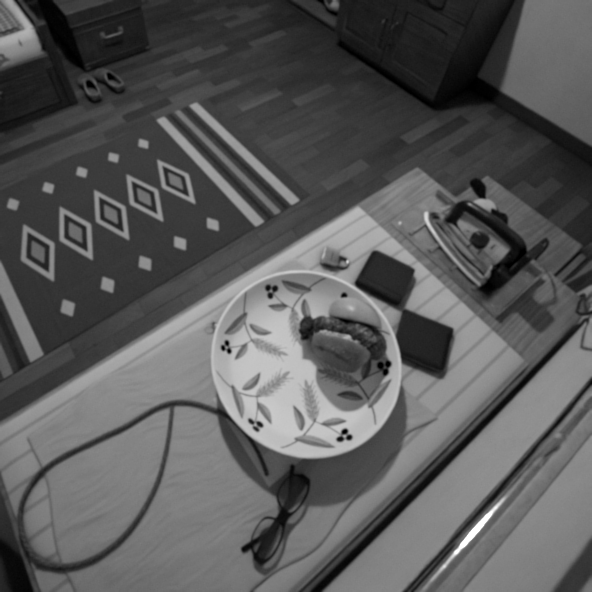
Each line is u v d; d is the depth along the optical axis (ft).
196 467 2.213
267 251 6.125
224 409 2.385
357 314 2.289
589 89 6.747
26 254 6.025
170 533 2.041
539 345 2.672
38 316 5.467
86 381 2.476
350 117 7.917
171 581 1.931
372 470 2.211
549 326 2.749
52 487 2.145
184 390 2.446
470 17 6.522
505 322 2.764
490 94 8.198
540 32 6.945
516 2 7.026
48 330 5.356
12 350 5.195
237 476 2.191
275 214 6.506
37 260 5.968
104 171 6.999
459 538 0.667
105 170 7.013
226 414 2.348
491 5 6.642
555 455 0.729
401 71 8.095
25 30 6.837
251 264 5.992
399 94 8.359
